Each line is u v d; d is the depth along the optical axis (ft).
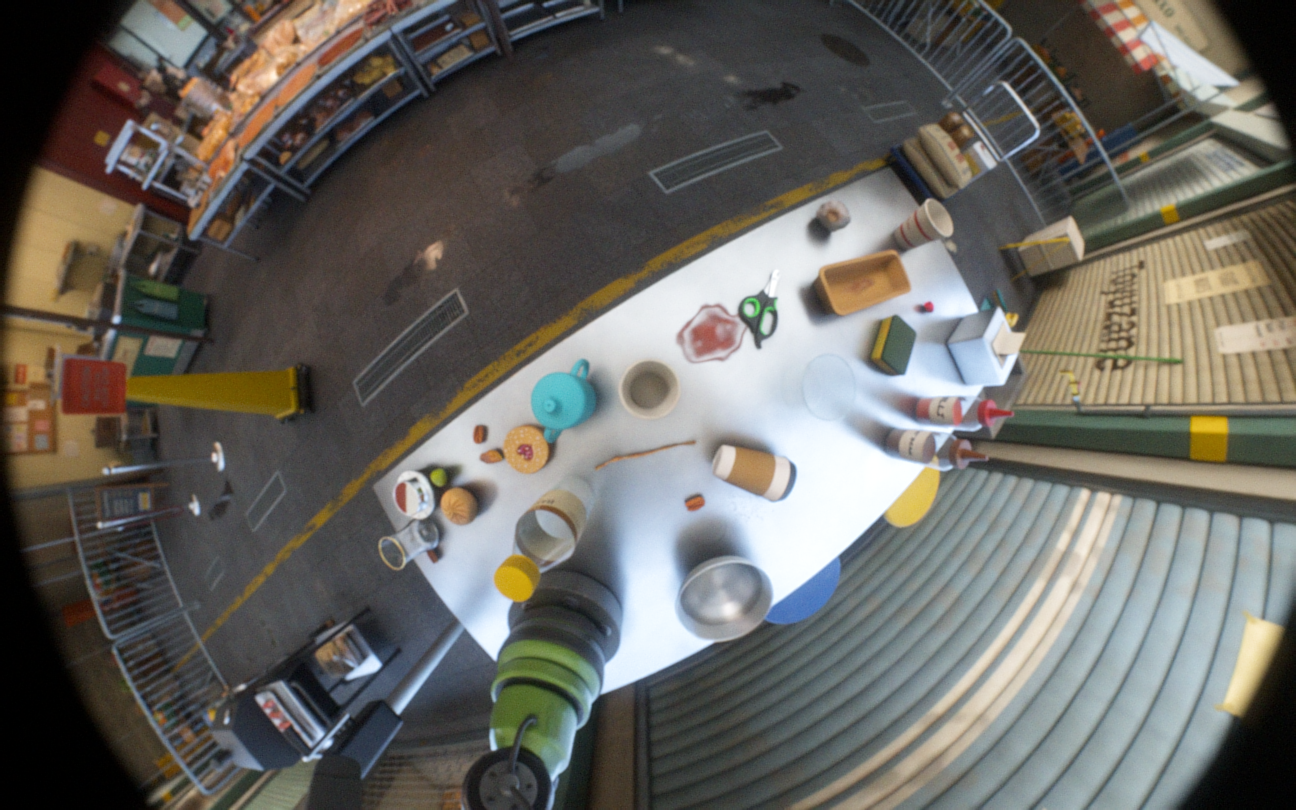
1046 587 1.474
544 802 0.298
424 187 4.517
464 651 3.892
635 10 5.319
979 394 3.135
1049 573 1.553
